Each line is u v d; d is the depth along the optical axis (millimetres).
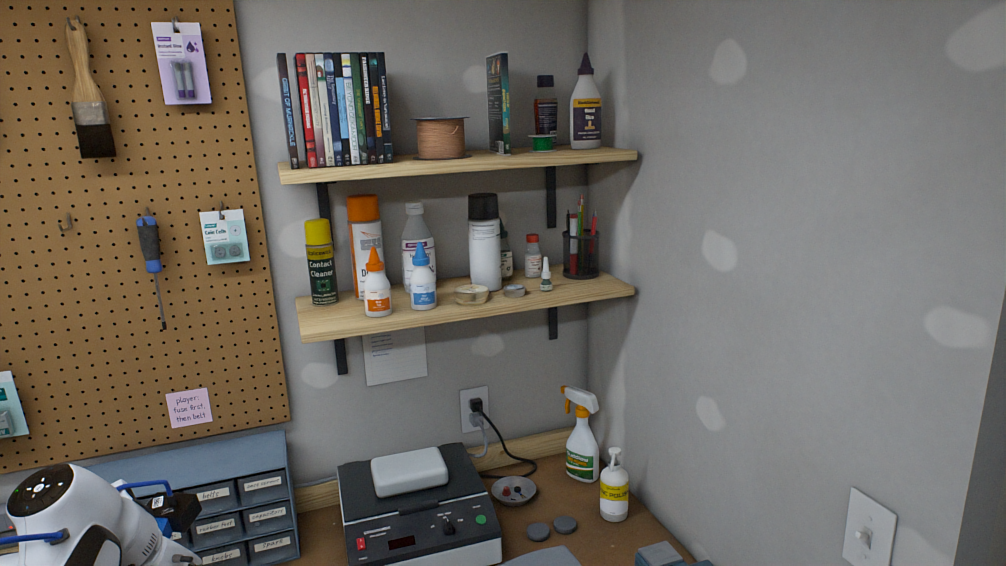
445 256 1447
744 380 1075
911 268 762
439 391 1525
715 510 1199
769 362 1012
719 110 1049
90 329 1215
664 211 1235
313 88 1082
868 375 839
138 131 1162
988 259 678
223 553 1250
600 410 1612
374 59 1104
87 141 1095
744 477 1107
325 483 1459
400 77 1318
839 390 887
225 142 1215
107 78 1126
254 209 1262
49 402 1221
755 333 1035
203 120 1193
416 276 1218
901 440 805
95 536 729
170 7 1132
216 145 1211
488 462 1593
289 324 1365
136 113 1154
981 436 715
